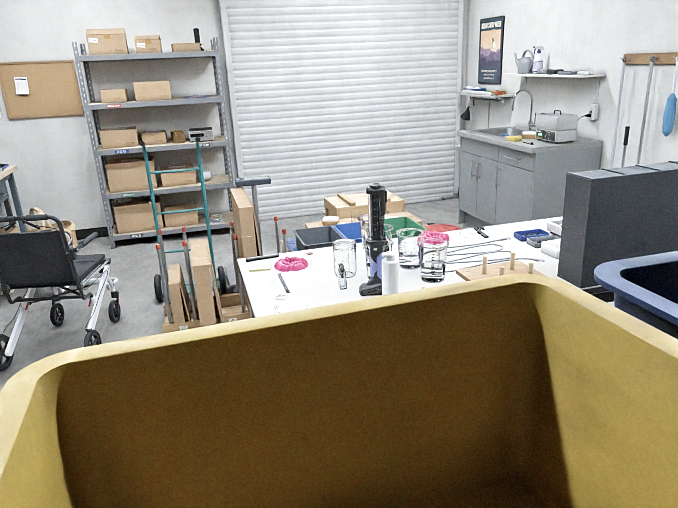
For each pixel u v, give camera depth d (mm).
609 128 4200
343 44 5672
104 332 3593
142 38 4920
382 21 5713
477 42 5855
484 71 5768
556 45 4660
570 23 4466
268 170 5830
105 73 5214
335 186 6076
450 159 6348
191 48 5013
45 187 5376
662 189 1678
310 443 341
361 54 5747
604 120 4239
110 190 5165
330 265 2002
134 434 307
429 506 363
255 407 325
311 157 5915
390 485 366
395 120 6042
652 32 3724
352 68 5766
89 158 5400
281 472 340
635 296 333
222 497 332
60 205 5460
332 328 329
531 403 374
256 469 334
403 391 353
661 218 1711
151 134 5183
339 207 4417
